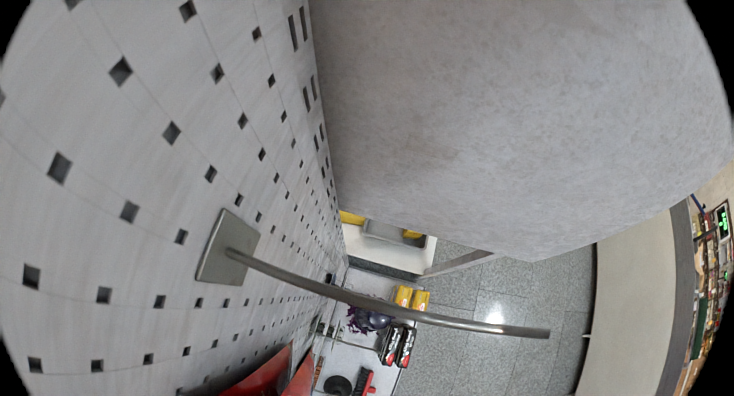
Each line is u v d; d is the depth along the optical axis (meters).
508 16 0.071
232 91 0.071
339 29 0.109
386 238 1.073
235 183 0.091
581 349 0.945
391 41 0.109
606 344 0.716
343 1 0.092
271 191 0.127
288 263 0.191
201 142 0.064
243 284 0.117
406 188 0.260
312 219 0.232
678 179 0.060
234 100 0.074
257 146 0.100
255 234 0.116
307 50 0.118
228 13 0.051
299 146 0.149
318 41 0.120
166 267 0.058
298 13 0.092
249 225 0.112
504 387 0.925
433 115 0.151
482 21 0.080
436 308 1.148
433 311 1.142
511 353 1.015
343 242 0.618
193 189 0.066
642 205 0.114
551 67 0.082
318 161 0.209
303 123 0.143
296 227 0.189
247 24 0.062
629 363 0.432
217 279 0.087
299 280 0.087
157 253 0.054
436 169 0.208
